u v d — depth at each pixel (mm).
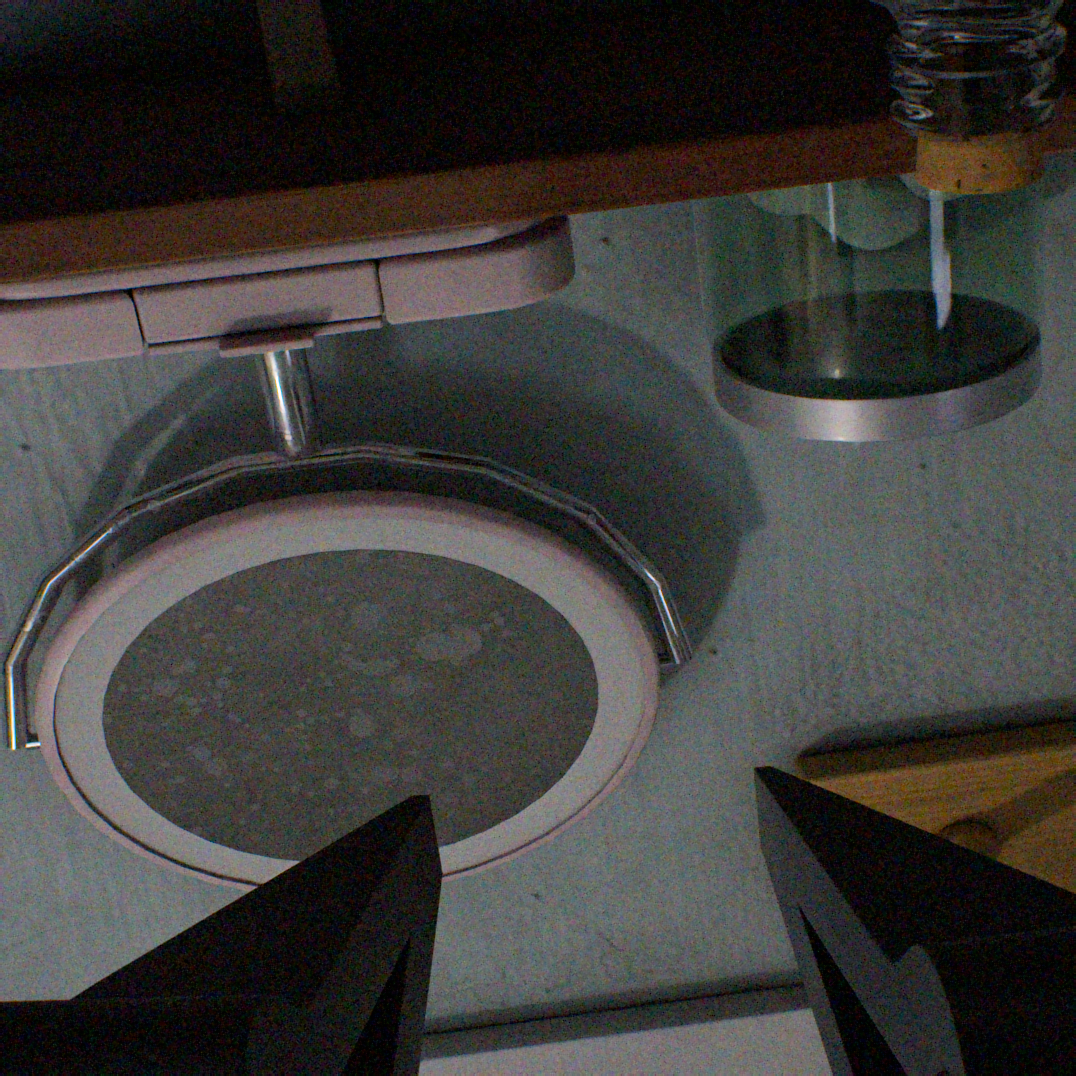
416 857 231
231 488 781
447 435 778
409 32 707
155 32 699
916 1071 181
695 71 641
